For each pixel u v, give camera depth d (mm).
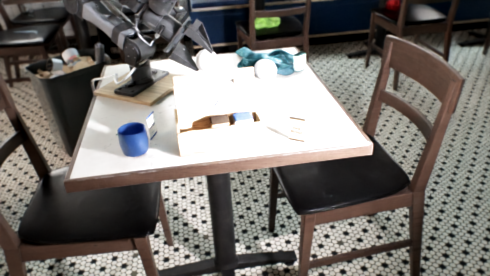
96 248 1234
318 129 1059
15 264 1229
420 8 3001
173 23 1157
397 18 2832
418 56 1354
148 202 1304
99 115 1179
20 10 3503
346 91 2942
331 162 1436
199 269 1578
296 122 989
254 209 1930
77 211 1278
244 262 1593
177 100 972
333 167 1410
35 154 1445
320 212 1286
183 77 948
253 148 997
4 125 2743
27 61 3195
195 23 1165
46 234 1205
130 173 934
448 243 1701
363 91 2930
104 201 1312
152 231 1212
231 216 1468
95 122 1144
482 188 1983
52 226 1229
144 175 940
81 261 1708
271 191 1677
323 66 3350
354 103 2782
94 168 956
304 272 1390
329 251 1693
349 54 3470
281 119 1111
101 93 1277
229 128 966
